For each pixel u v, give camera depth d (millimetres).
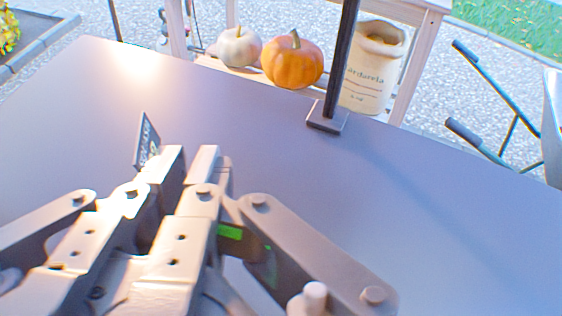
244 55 1294
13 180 458
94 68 645
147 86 613
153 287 63
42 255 89
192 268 72
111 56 673
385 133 571
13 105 568
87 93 595
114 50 688
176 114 570
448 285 405
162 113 570
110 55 675
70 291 60
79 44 705
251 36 1301
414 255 432
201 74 642
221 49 1296
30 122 541
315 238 90
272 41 1227
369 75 1101
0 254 76
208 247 85
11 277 77
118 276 75
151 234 114
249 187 486
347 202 480
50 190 455
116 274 76
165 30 1511
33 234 85
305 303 74
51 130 531
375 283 75
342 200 482
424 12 760
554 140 936
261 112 584
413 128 1679
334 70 495
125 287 72
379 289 71
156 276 69
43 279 60
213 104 590
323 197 483
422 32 795
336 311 73
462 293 397
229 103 594
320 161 524
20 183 456
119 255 83
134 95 596
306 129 565
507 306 383
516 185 517
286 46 1204
